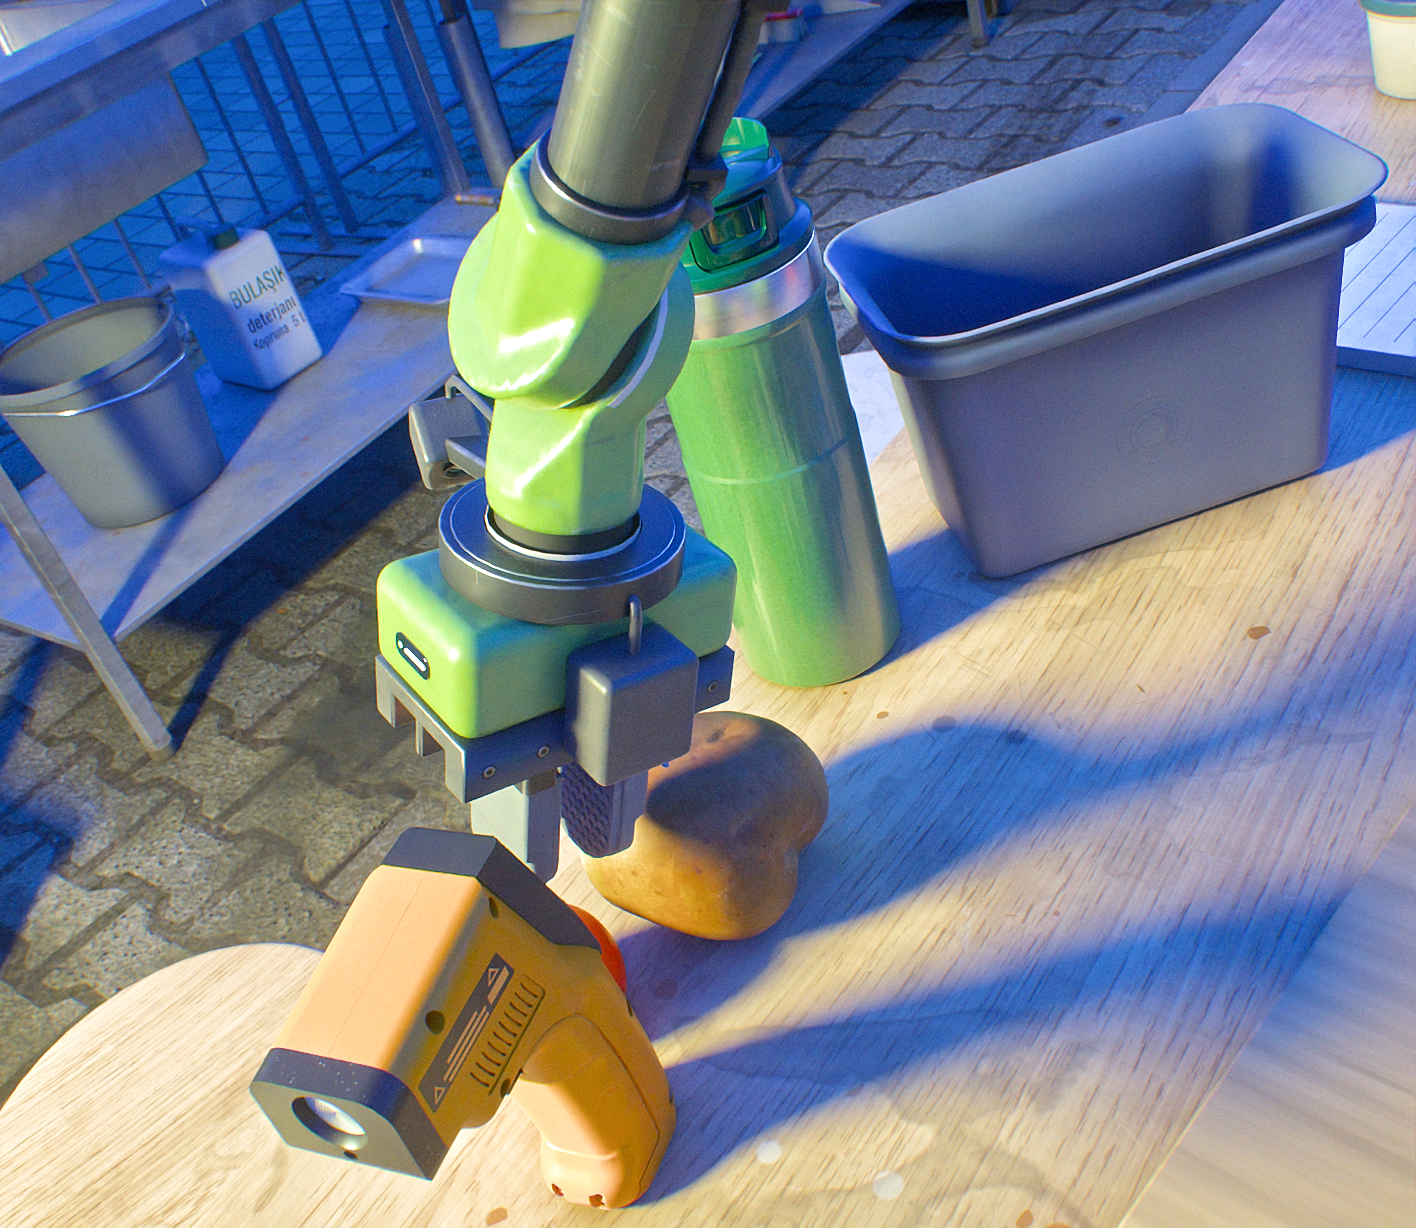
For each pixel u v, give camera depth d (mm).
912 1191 456
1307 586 624
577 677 412
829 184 3120
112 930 1839
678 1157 486
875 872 560
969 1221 444
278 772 2009
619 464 400
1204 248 703
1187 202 691
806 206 562
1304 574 630
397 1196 502
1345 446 692
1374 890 485
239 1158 943
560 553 435
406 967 373
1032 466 641
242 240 2401
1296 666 589
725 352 554
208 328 2488
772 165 535
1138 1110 458
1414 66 942
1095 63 3276
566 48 4465
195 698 2203
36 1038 1724
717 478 594
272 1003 1040
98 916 1869
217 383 2591
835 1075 495
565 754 436
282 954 1074
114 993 1750
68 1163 975
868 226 680
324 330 2657
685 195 356
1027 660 632
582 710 415
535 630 406
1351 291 774
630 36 312
